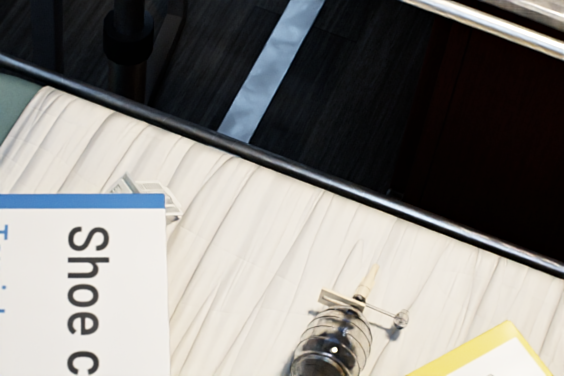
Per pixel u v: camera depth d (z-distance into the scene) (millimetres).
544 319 846
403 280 853
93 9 2018
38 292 716
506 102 1441
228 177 884
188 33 2008
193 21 2021
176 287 838
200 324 825
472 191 1568
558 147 1462
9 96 910
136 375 696
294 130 1928
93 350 701
